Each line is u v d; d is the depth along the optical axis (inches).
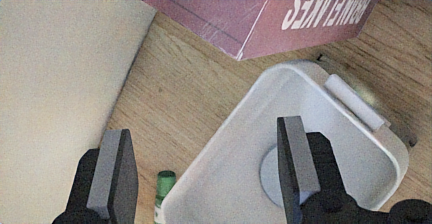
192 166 18.65
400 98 20.40
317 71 17.60
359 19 19.18
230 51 11.32
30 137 21.49
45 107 21.27
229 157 20.15
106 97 24.85
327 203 5.19
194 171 19.28
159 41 24.24
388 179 17.86
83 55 21.53
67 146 24.30
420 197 20.59
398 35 20.10
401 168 16.10
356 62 20.90
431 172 20.29
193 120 24.11
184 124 24.32
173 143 24.69
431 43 19.64
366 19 20.31
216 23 11.35
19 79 18.99
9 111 19.47
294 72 18.68
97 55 22.36
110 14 21.51
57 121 22.53
